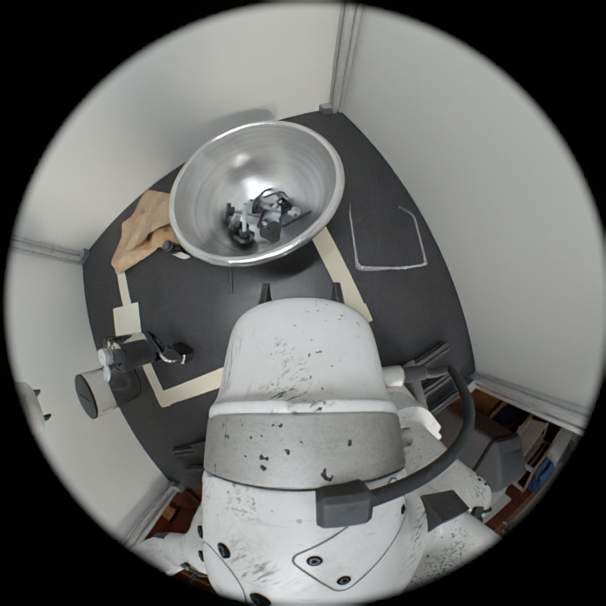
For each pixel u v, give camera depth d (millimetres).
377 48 118
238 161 304
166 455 345
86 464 124
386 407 54
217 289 357
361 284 360
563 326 105
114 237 355
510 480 290
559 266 99
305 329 78
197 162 249
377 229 363
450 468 123
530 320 176
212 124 293
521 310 194
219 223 328
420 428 222
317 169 290
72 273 301
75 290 309
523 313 190
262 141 278
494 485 328
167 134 247
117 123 129
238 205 350
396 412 60
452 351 360
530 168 84
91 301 350
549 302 130
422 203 344
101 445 208
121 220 357
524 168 94
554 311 122
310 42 136
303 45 143
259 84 231
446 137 184
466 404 56
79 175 149
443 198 279
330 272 360
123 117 128
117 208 333
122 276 354
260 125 241
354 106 315
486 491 69
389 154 342
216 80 177
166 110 186
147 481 269
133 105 120
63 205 160
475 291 302
